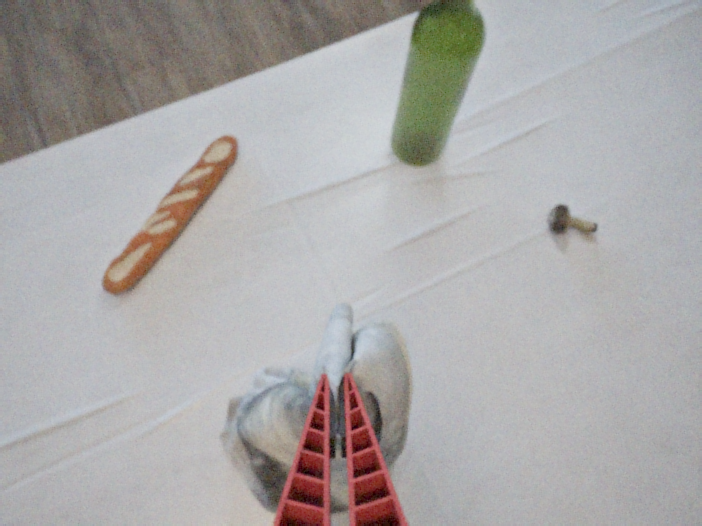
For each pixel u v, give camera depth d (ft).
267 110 2.274
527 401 1.840
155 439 1.757
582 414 1.829
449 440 1.784
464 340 1.916
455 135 2.250
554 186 2.172
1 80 5.340
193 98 2.284
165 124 2.231
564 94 2.352
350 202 2.116
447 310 1.957
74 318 1.906
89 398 1.800
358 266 2.013
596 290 2.004
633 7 2.563
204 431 1.772
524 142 2.245
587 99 2.346
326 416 0.597
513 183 2.171
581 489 1.738
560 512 1.710
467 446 1.778
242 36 5.648
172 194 2.008
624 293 2.003
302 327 1.917
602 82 2.384
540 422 1.815
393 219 2.093
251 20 5.737
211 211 2.083
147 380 1.829
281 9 5.810
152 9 5.756
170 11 5.753
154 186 2.118
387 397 0.767
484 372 1.874
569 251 2.062
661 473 1.763
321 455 0.544
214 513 1.680
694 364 1.907
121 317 1.912
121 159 2.161
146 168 2.149
